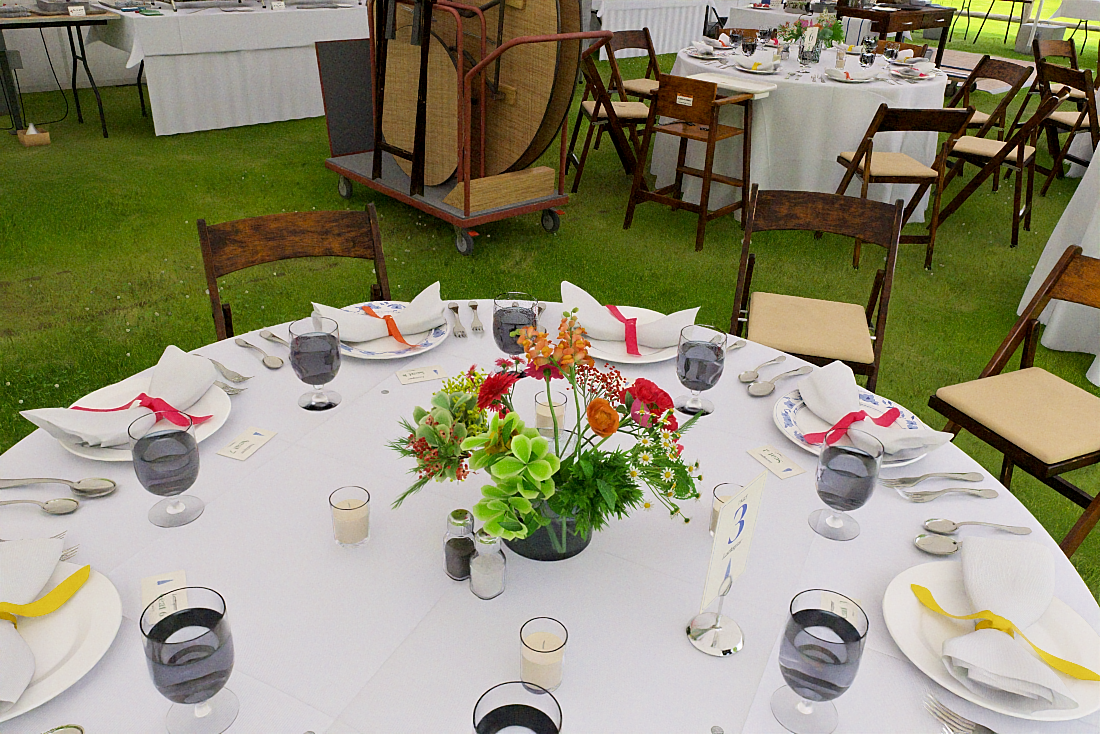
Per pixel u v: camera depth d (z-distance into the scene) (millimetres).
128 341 3264
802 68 4898
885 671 999
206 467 1286
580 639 1020
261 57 6119
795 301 2704
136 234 4254
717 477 1325
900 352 3492
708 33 11893
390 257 4143
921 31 13709
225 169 5297
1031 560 1085
